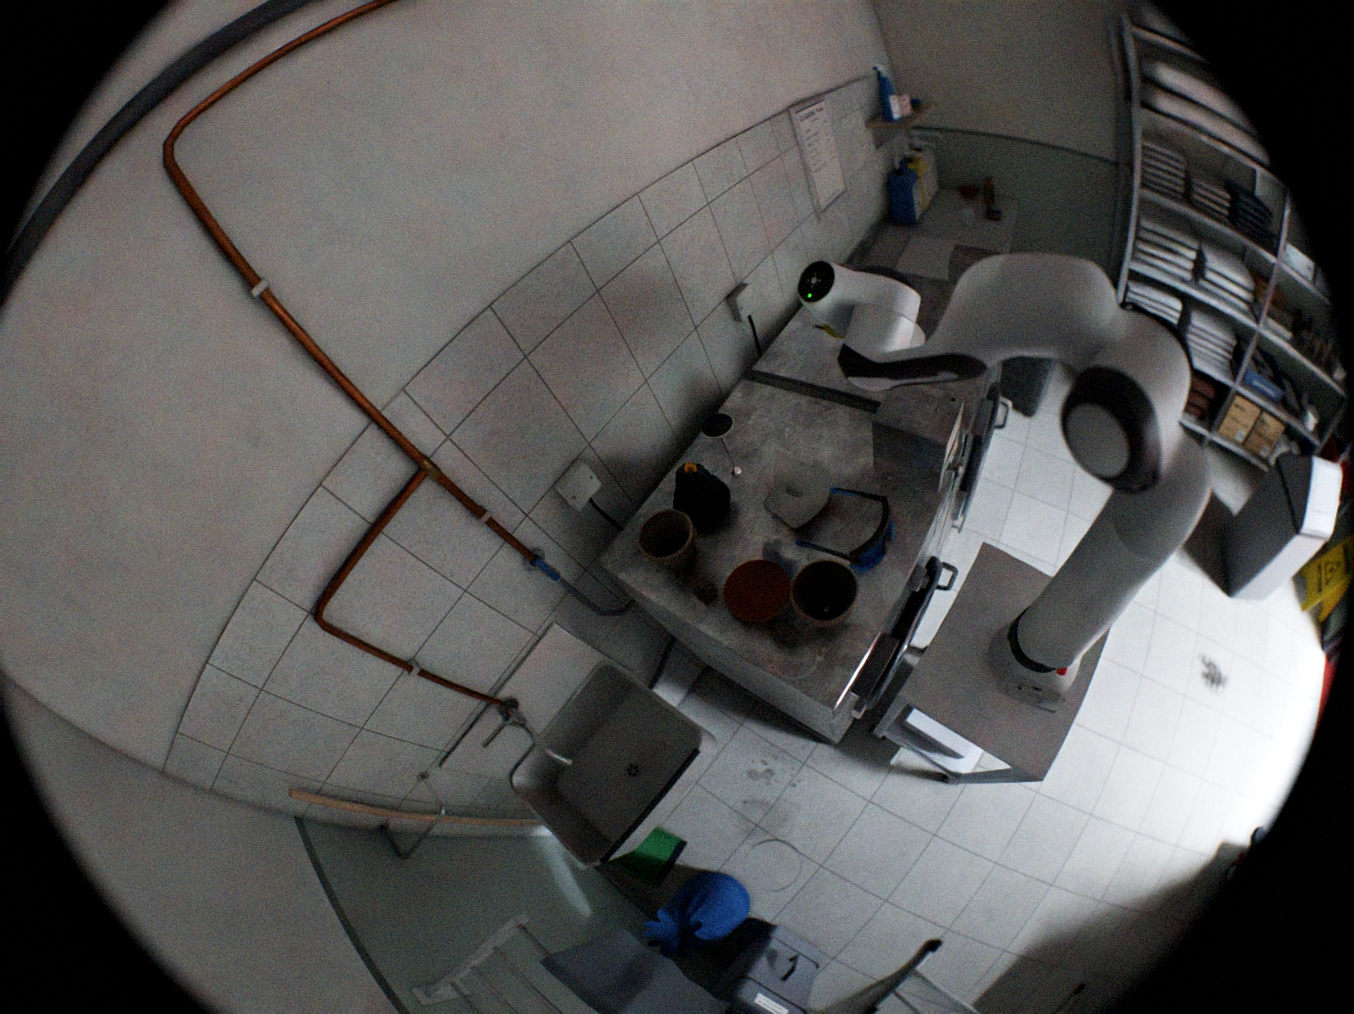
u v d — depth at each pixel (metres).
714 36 0.746
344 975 0.306
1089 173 1.130
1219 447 1.158
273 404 0.490
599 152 0.717
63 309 0.159
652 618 1.391
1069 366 1.910
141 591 0.358
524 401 0.816
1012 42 0.864
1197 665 0.834
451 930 0.629
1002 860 0.908
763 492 0.968
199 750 0.439
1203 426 1.174
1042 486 1.657
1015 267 0.313
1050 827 0.887
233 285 0.382
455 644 0.870
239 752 0.512
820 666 0.714
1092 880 0.637
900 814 1.200
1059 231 1.519
